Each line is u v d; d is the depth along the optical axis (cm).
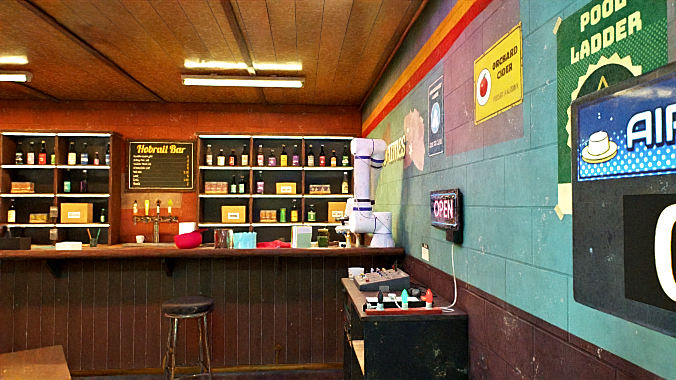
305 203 582.5
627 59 108.7
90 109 564.8
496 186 182.3
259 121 582.0
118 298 347.5
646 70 102.7
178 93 529.4
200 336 325.0
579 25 127.6
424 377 210.8
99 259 347.1
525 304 158.3
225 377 353.3
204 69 434.2
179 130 573.2
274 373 356.5
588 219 48.5
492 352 185.7
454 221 223.6
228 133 547.4
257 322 355.8
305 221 581.8
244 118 580.5
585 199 49.0
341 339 360.9
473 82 207.0
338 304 361.5
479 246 199.6
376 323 209.7
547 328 144.1
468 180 213.0
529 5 156.1
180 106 574.2
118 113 567.5
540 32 148.8
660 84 38.7
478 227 200.8
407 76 337.7
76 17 312.6
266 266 357.6
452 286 235.3
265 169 578.0
